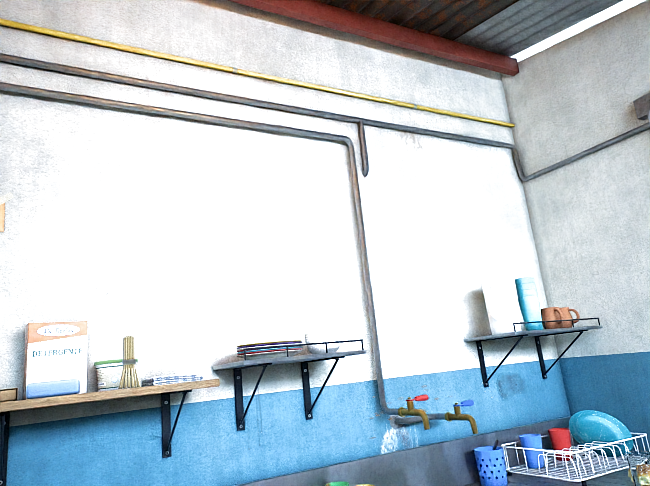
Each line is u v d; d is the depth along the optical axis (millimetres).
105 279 1567
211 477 1569
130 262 1614
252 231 1841
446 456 1967
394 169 2243
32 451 1376
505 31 2450
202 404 1610
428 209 2280
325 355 1552
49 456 1391
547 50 2539
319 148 2078
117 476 1453
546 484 1879
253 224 1850
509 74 2686
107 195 1632
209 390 1630
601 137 2288
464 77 2629
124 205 1650
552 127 2499
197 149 1820
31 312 1454
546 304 2491
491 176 2537
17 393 1265
